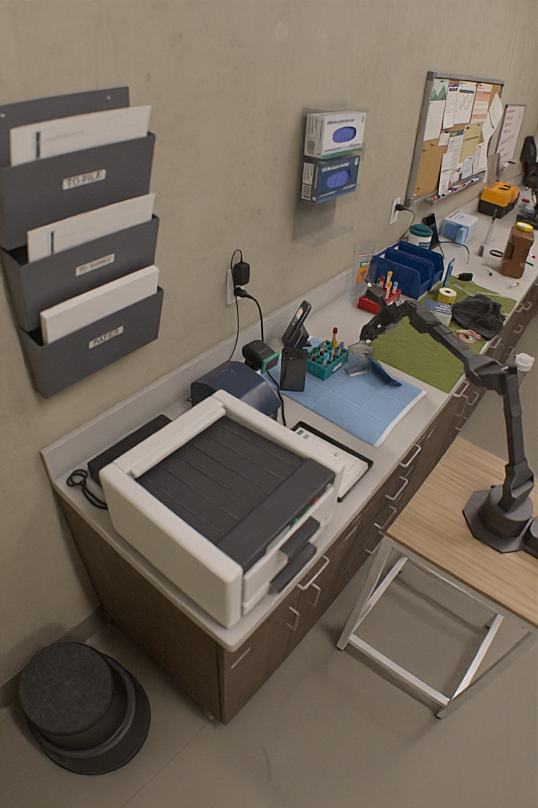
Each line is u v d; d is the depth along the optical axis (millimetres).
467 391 2025
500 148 3002
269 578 931
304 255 1659
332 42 1254
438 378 1566
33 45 683
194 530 840
